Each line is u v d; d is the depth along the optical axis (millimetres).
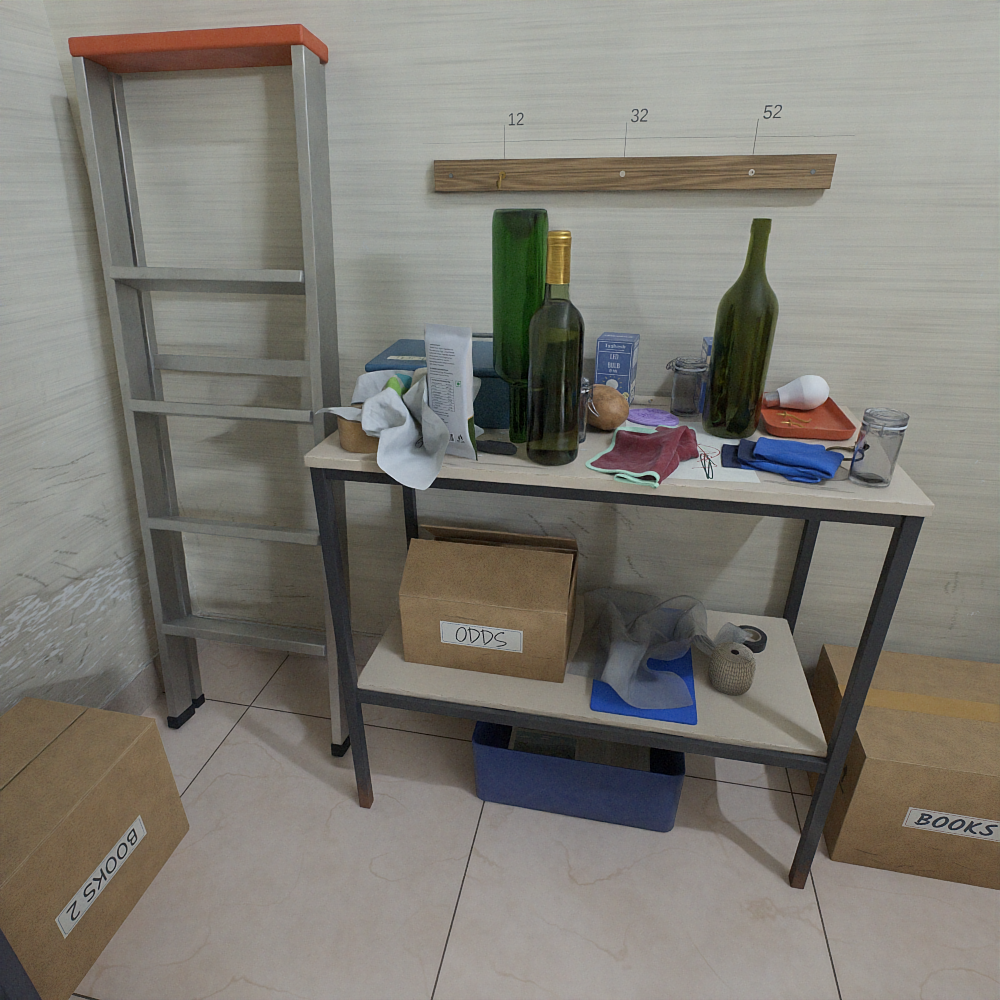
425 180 1129
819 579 1305
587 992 986
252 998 982
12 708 1143
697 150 1026
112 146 1144
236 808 1283
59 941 955
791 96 971
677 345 1163
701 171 1022
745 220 1055
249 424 1424
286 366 1230
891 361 1102
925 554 1237
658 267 1113
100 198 1134
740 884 1137
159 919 1089
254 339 1332
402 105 1085
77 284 1250
